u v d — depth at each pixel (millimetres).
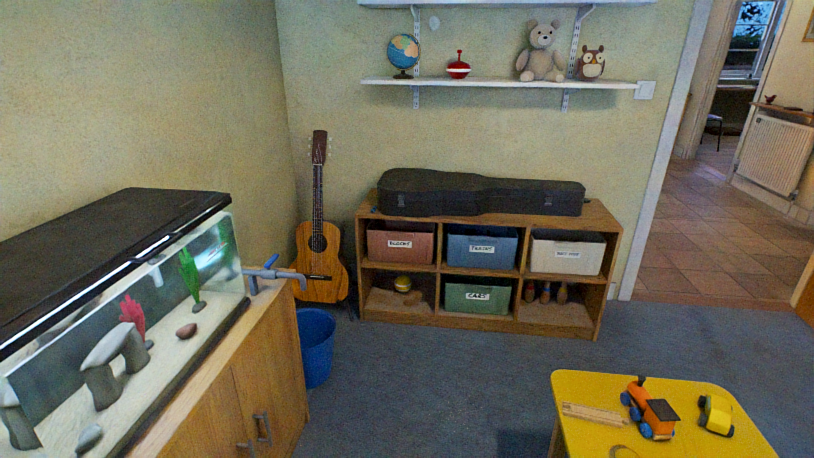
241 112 1782
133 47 1181
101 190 1103
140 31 1203
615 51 1929
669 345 2098
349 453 1541
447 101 2119
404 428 1641
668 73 1939
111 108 1119
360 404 1748
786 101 3780
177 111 1380
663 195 4152
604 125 2070
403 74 1931
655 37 1885
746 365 1970
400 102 2151
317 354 1731
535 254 1993
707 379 1887
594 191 2216
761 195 4001
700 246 3116
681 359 2005
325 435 1610
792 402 1769
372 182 2357
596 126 2077
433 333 2175
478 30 1965
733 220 3578
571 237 2269
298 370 1512
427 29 1992
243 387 1107
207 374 952
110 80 1111
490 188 1960
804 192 3526
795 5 3742
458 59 1888
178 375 916
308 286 2234
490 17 1936
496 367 1950
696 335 2170
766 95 4033
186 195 1026
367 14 1998
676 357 2018
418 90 2102
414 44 1856
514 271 2047
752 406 1749
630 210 2234
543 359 2001
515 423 1665
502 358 2006
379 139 2247
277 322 1302
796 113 3492
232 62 1690
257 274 1212
